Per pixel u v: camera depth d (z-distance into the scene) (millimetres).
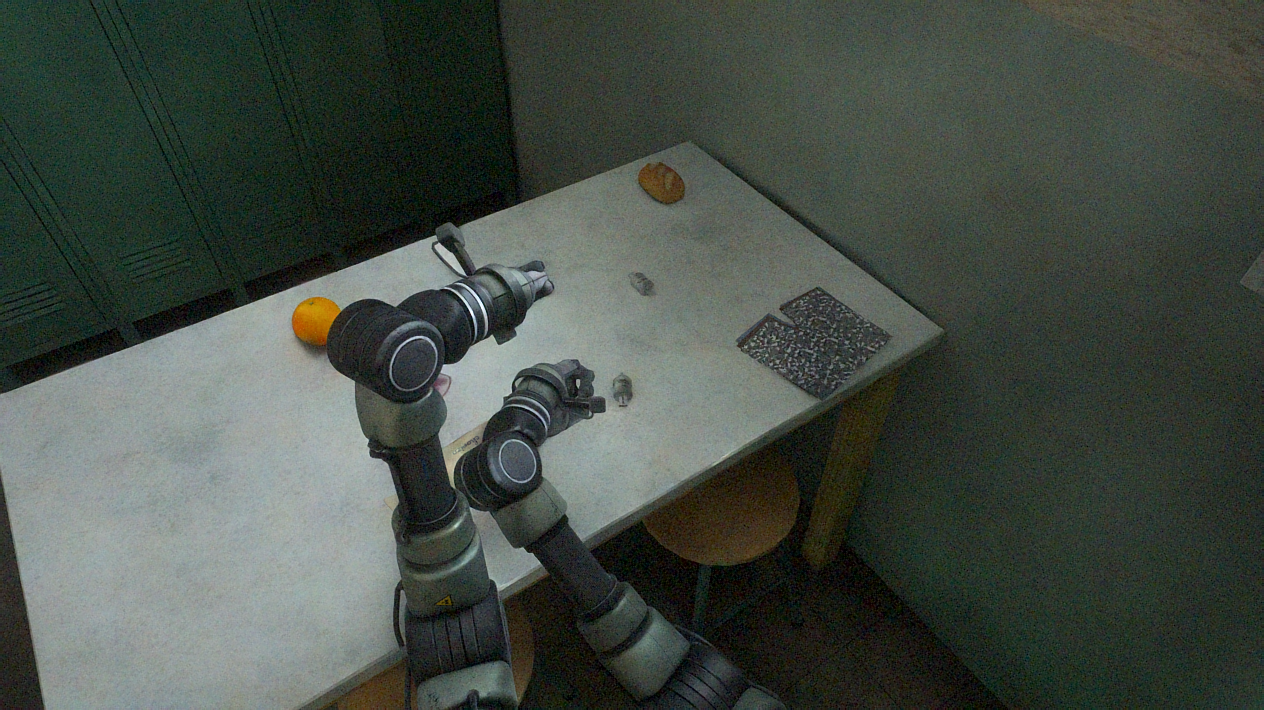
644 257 1469
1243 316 972
